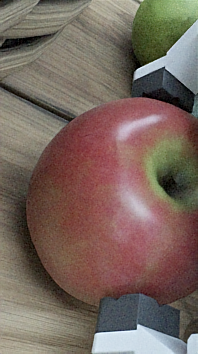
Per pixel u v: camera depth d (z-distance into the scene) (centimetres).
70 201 14.4
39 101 22.1
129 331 13.1
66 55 25.1
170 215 14.3
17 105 21.0
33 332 16.2
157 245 14.0
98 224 13.9
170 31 25.7
